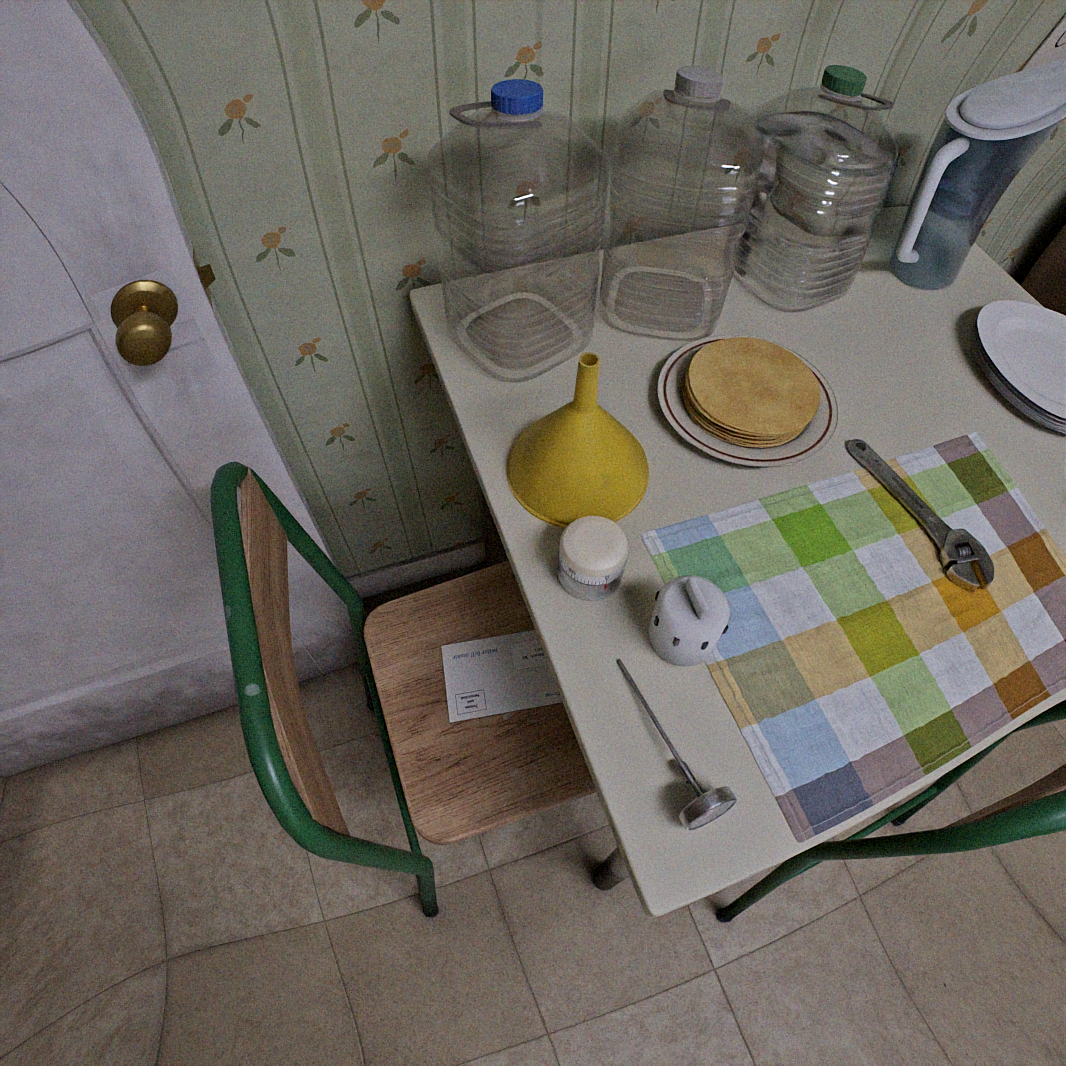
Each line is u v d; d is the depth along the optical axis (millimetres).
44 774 1204
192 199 667
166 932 1063
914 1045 997
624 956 1077
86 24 424
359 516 1224
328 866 1151
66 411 640
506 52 656
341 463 1093
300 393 947
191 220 687
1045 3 831
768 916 1109
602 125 769
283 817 456
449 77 662
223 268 753
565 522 655
